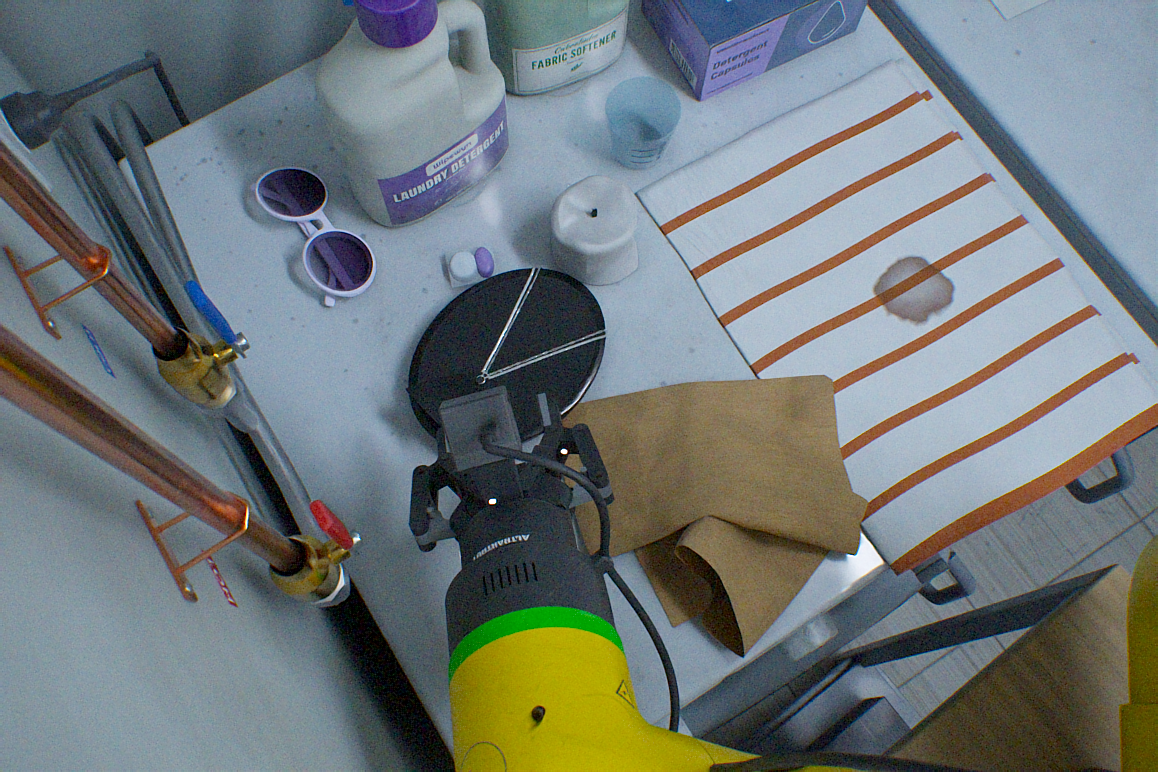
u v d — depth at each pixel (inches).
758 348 37.80
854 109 40.62
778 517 34.16
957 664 72.01
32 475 15.36
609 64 40.93
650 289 38.58
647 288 38.59
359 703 31.87
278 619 27.16
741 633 33.18
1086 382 37.33
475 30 34.17
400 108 32.79
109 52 42.66
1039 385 37.34
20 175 18.36
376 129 33.03
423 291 38.57
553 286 37.55
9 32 39.25
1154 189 39.74
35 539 14.02
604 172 40.00
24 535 13.73
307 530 31.88
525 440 35.83
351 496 36.31
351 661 35.27
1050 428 36.83
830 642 43.93
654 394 37.12
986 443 36.69
